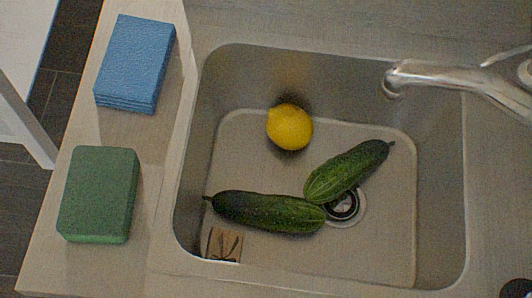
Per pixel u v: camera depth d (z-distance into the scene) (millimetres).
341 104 806
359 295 593
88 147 614
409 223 782
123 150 614
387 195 797
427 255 726
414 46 726
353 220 778
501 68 718
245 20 731
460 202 653
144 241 607
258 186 793
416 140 822
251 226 769
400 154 824
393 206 791
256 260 751
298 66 744
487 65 623
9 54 1524
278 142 782
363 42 726
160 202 624
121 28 687
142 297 584
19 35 1550
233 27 726
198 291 588
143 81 659
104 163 607
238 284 593
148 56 673
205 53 706
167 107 674
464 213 638
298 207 735
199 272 595
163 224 614
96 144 651
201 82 699
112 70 663
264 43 717
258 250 756
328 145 825
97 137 654
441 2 677
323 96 794
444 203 697
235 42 717
